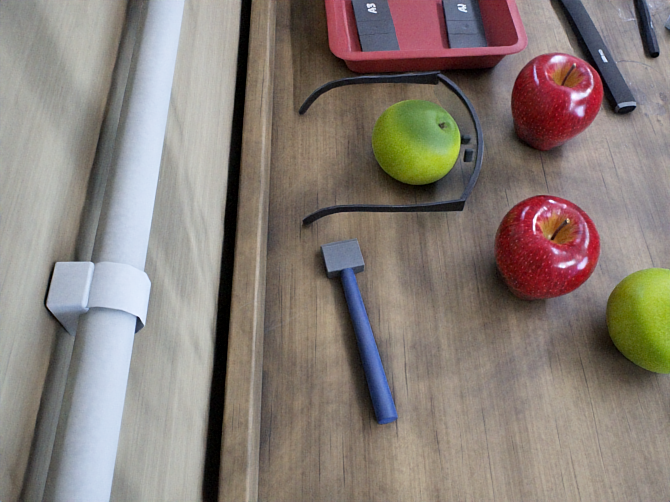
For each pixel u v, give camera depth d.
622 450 0.473
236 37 0.604
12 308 0.157
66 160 0.192
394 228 0.570
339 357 0.507
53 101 0.183
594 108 0.562
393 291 0.538
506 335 0.519
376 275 0.545
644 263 0.555
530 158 0.614
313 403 0.487
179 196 0.348
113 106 0.237
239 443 0.412
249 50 0.598
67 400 0.164
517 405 0.489
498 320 0.525
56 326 0.183
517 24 0.652
